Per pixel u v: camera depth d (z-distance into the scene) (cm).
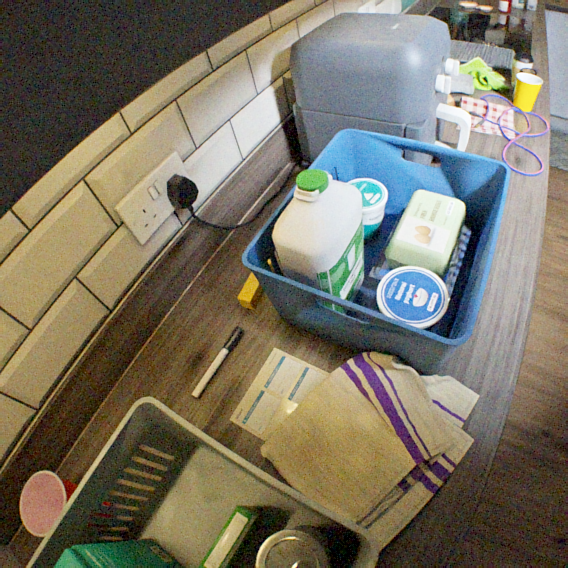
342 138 61.7
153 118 49.8
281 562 30.7
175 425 44.1
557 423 114.0
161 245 60.5
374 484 41.9
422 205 55.0
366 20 60.1
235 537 36.2
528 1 137.5
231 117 64.8
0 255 36.3
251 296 61.2
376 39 52.6
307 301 46.8
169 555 40.7
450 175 56.4
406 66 50.6
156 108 49.2
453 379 47.9
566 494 98.6
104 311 54.1
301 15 70.1
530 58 82.6
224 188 68.5
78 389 51.9
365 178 67.4
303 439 47.2
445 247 49.5
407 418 45.4
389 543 38.4
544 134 77.0
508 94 90.4
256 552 40.4
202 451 49.9
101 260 50.3
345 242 45.6
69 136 7.2
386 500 40.7
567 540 89.5
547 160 71.3
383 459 43.5
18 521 45.3
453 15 139.5
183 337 62.7
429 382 47.0
